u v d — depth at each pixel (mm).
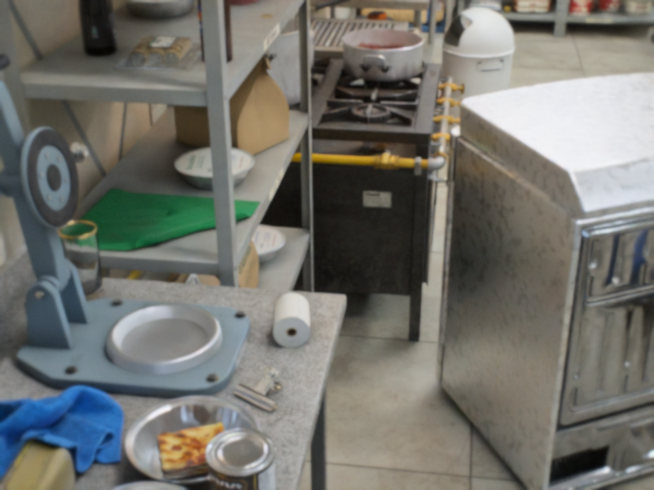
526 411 2426
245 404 1444
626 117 2404
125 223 1940
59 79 1689
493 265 2458
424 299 3450
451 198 2650
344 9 6657
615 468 2501
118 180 2142
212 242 1866
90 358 1517
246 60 1798
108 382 1461
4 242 1857
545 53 6358
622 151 2194
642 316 2287
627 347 2328
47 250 1492
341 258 3133
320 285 3192
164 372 1479
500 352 2505
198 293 1746
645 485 2564
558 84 2650
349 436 2749
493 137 2372
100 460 1319
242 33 1976
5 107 1395
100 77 1700
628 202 2098
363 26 3895
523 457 2485
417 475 2599
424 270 3121
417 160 2764
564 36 6730
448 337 2797
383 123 3068
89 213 1964
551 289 2211
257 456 1169
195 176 2058
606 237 2127
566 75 5913
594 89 2609
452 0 7109
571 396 2333
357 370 3047
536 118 2397
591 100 2525
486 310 2539
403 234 3060
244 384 1491
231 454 1173
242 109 2199
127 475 1301
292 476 1299
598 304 2211
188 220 1950
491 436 2641
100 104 2301
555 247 2164
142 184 2122
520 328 2381
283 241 2573
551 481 2463
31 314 1519
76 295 1583
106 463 1320
